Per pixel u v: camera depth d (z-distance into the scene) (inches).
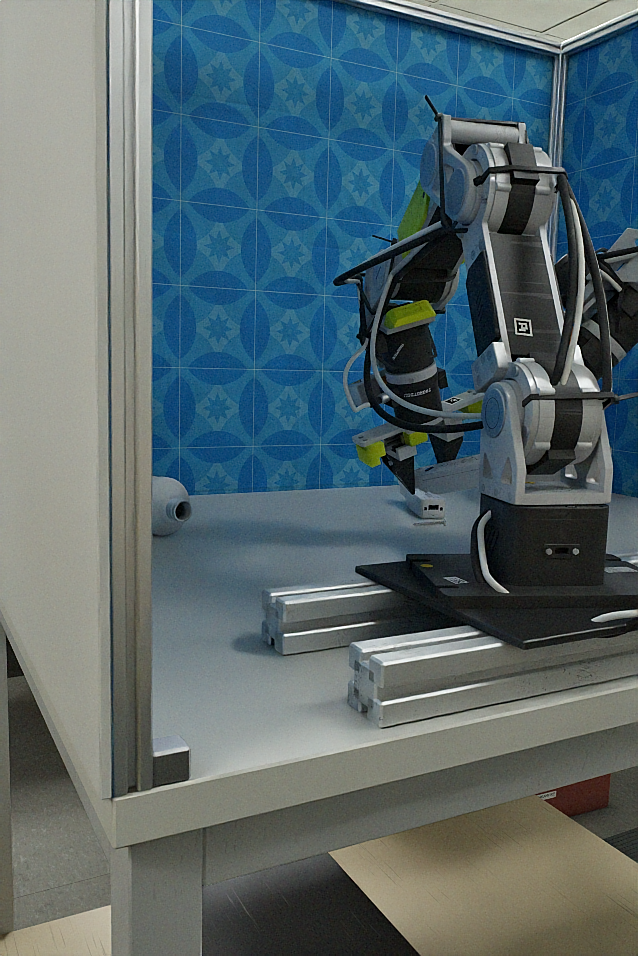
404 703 19.28
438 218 30.70
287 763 17.47
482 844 58.14
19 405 22.80
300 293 53.20
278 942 40.16
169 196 48.53
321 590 25.04
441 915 50.46
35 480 20.88
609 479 24.04
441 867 55.33
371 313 35.72
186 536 39.52
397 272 33.67
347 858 56.07
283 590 24.67
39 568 20.87
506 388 24.02
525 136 28.82
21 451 22.81
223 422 51.95
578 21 145.12
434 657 19.50
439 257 32.76
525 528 23.36
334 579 32.35
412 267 30.59
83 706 16.68
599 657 22.40
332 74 52.21
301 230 52.65
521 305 25.59
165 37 47.22
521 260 26.17
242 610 27.98
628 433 56.20
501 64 57.93
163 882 16.94
